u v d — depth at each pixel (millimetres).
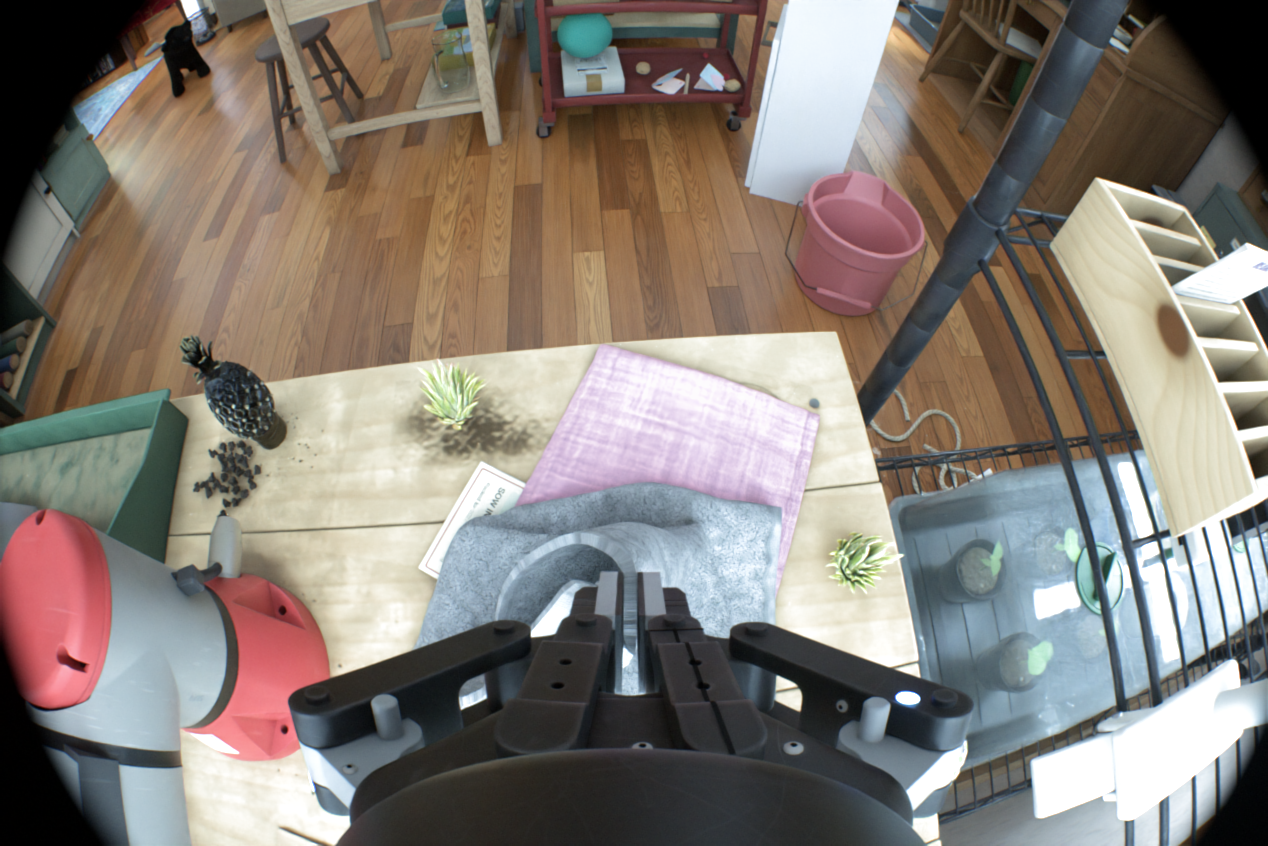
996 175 268
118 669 159
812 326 1446
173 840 151
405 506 380
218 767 289
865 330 1451
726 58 1804
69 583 142
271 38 1414
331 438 398
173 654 197
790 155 1483
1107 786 178
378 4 1769
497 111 1606
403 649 339
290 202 1618
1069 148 1444
